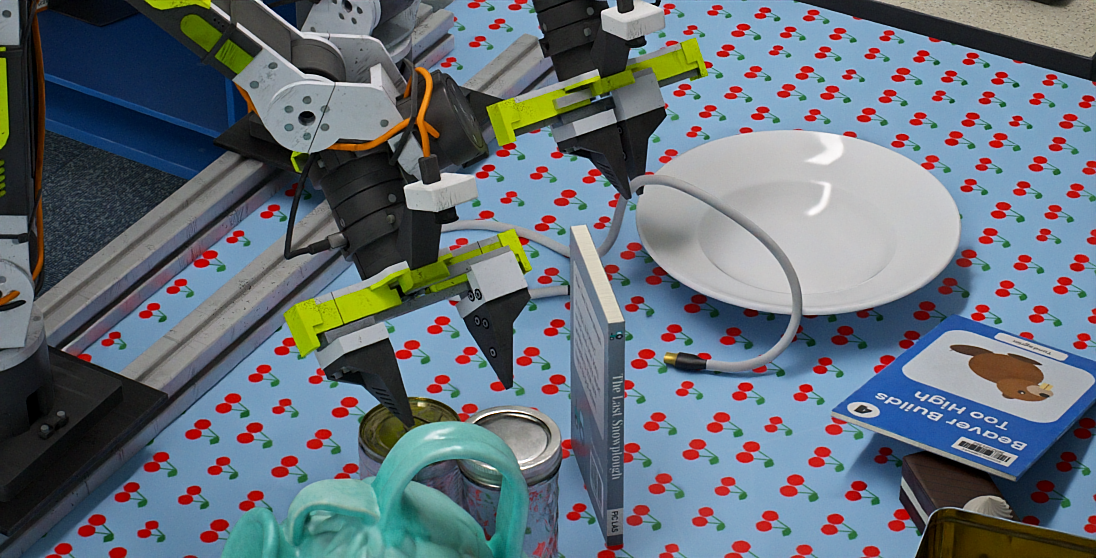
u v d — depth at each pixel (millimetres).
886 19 2552
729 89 2356
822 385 1964
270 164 2147
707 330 2025
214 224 2110
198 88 3462
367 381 1707
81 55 3525
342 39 1749
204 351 1917
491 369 1972
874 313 2049
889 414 1856
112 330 2001
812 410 1936
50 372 1810
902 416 1855
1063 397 1919
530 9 2482
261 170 2151
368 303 1713
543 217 2162
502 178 2214
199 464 1858
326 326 1689
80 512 1804
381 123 1709
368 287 1719
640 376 1969
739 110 2324
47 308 1958
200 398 1928
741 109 2325
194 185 2117
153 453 1867
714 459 1881
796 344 2010
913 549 1795
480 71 2295
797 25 2466
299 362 1973
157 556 1765
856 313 2049
